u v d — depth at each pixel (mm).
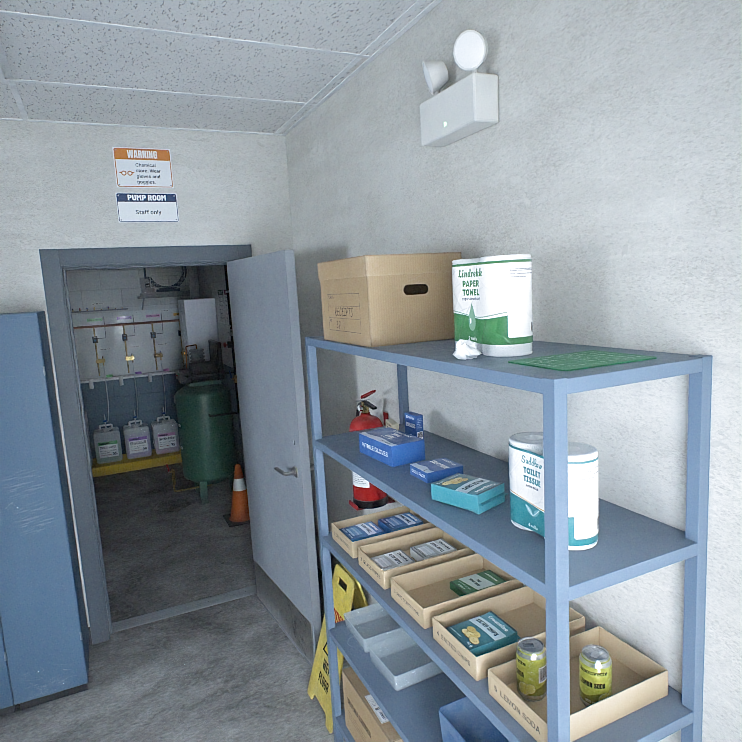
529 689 1295
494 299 1305
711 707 1249
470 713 1661
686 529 1219
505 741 1687
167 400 6874
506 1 1576
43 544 2613
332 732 2460
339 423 3074
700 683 1253
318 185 2965
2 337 2463
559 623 1056
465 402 1974
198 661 2988
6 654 2616
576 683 1356
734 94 1064
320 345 2017
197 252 3197
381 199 2360
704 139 1124
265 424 3027
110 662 3020
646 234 1264
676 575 1292
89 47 2040
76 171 2923
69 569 2670
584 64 1363
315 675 2657
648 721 1235
